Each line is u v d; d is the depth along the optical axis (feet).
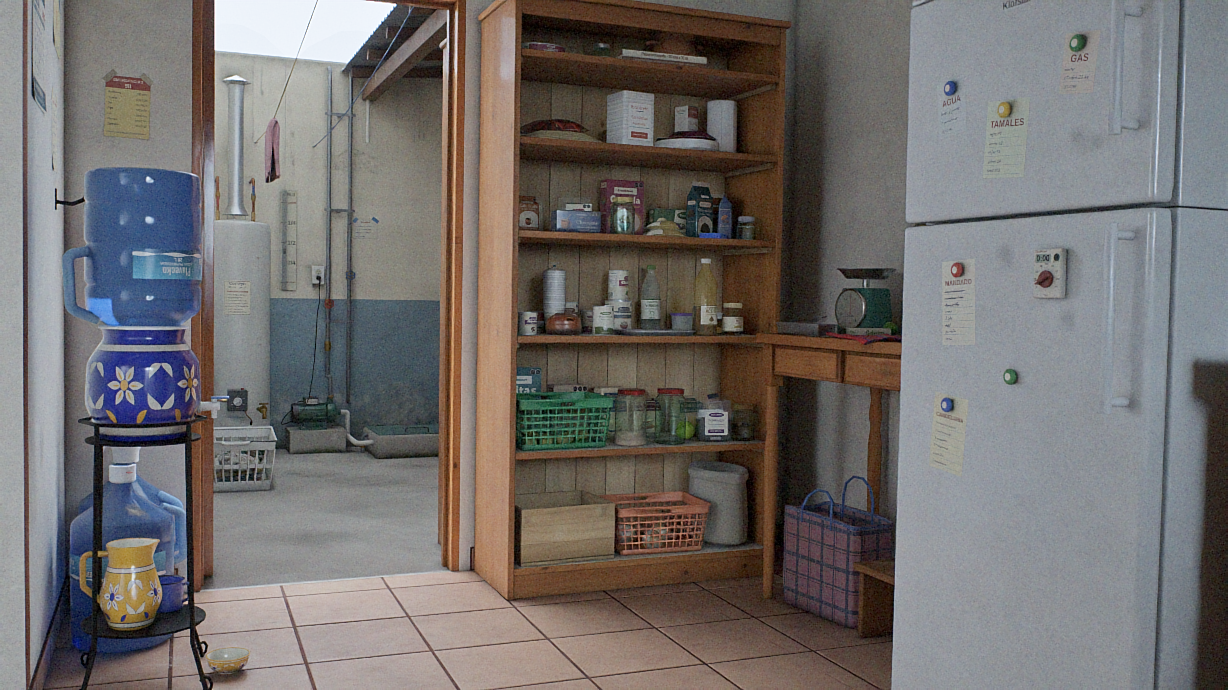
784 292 14.280
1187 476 6.437
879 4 12.522
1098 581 6.597
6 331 7.647
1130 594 6.377
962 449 7.725
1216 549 6.563
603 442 12.040
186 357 8.755
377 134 22.830
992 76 7.446
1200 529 6.501
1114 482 6.488
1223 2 6.382
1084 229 6.702
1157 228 6.252
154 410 8.505
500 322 11.762
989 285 7.475
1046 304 6.992
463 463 12.703
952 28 7.822
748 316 13.210
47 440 9.371
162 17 11.242
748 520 13.205
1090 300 6.659
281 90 22.044
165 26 11.257
